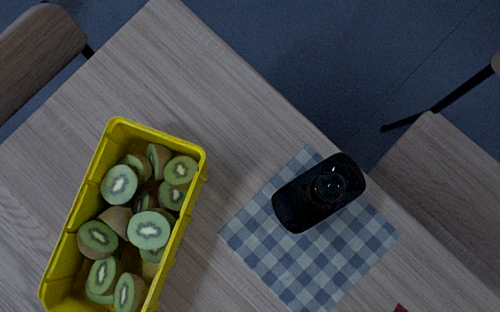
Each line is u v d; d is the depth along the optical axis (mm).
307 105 1511
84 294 714
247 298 717
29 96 813
